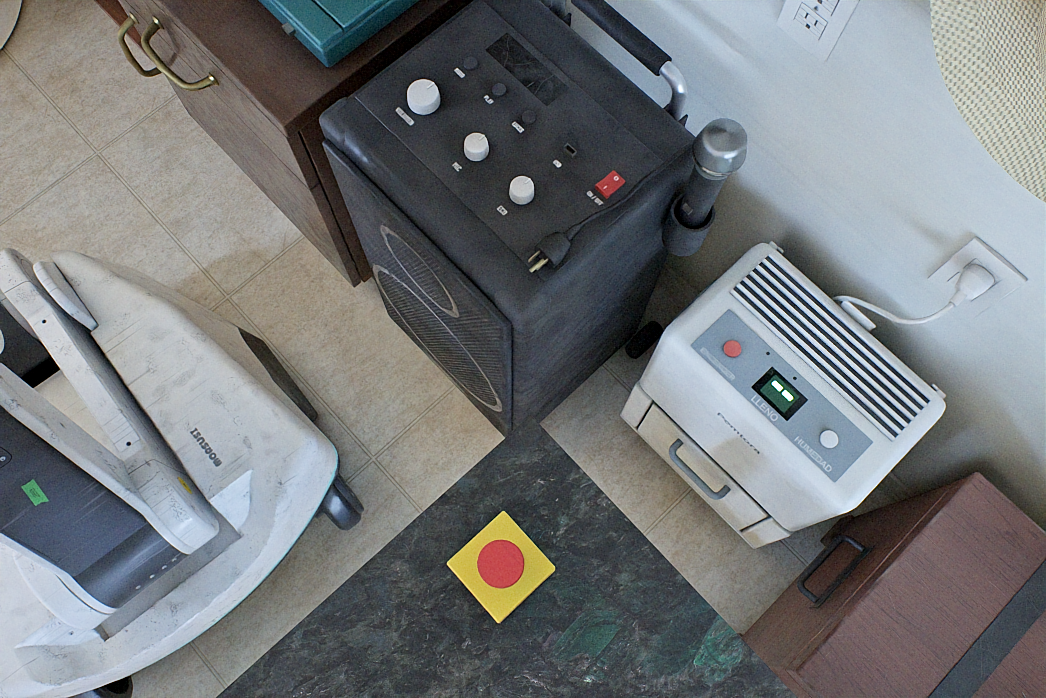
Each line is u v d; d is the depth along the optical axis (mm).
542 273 968
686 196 993
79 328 1287
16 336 1204
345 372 1643
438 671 798
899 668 1033
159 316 1275
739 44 1053
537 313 969
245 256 1715
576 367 1418
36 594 1074
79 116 1812
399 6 1113
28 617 1146
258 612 1511
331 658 801
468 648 804
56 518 1018
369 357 1652
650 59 1011
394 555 830
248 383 1247
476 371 1313
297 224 1601
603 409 1622
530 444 863
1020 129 740
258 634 1500
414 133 1022
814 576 1379
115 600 1123
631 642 806
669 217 1049
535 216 990
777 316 1146
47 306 1210
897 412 1106
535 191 999
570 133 1023
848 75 950
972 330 1085
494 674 797
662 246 1207
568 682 795
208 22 1131
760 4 979
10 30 1837
